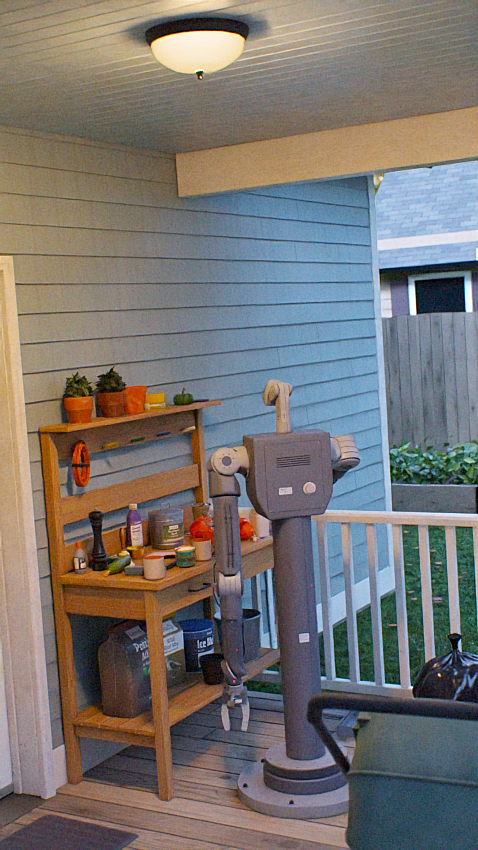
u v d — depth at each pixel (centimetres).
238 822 417.6
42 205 458.0
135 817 427.7
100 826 420.2
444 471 992.6
